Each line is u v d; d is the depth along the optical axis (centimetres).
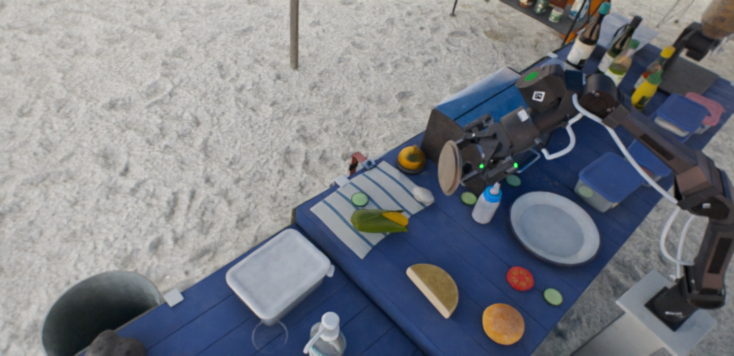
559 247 115.8
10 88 264.4
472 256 111.8
